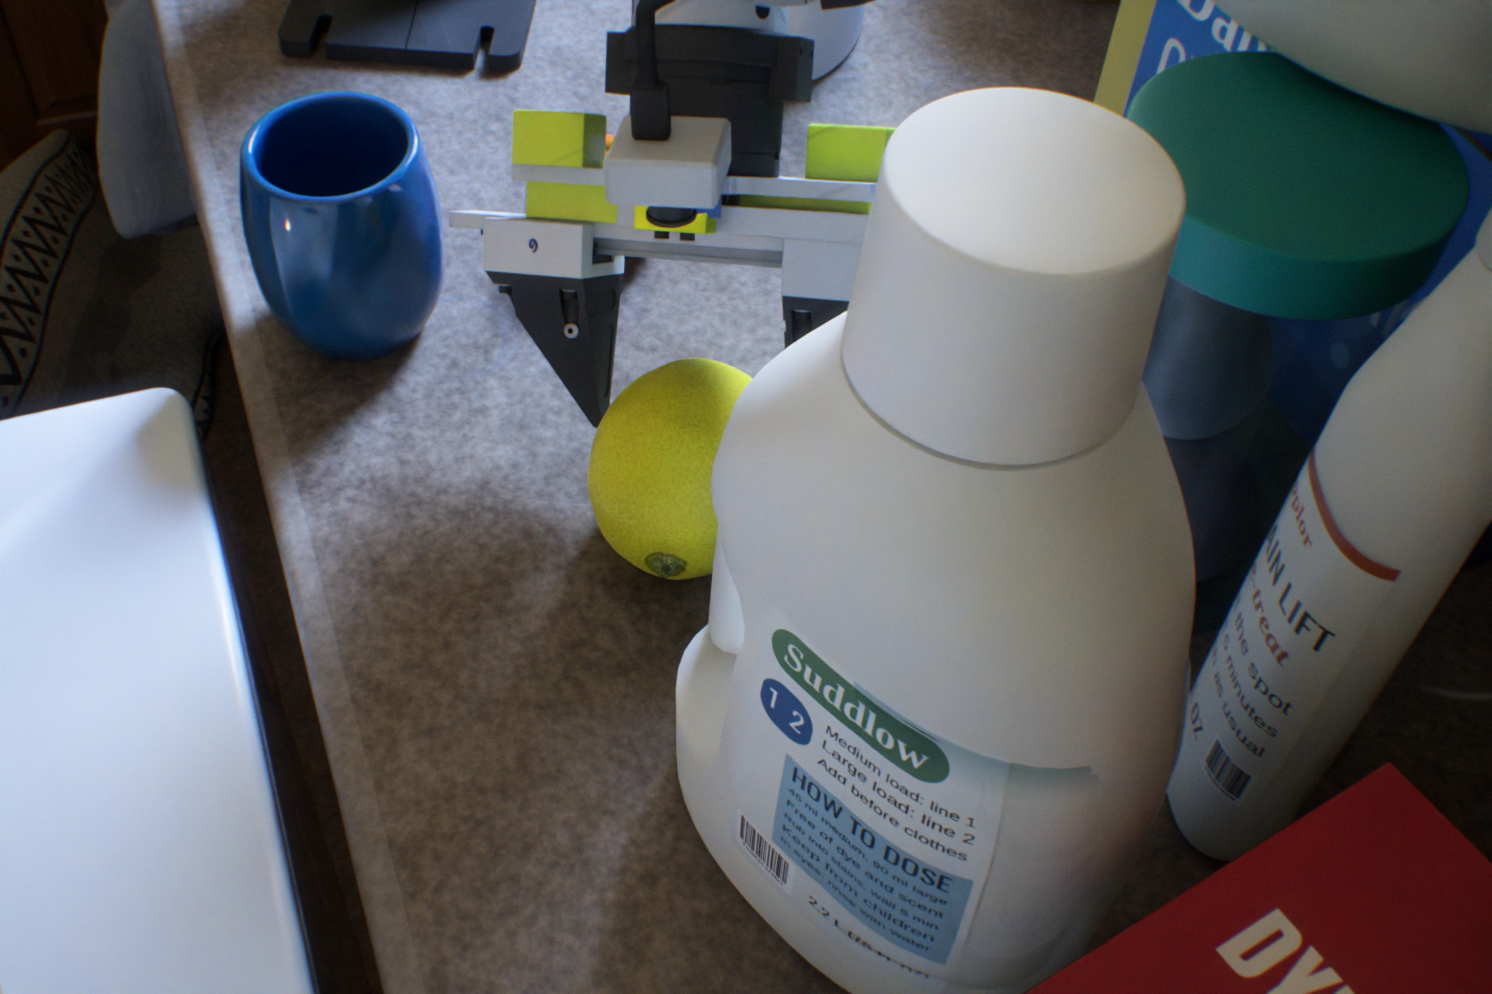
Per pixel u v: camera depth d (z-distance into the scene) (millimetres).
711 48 549
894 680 385
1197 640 608
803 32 806
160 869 524
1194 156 485
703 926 524
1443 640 612
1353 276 462
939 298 319
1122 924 531
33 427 648
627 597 610
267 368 682
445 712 574
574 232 590
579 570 618
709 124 512
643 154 495
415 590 609
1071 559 355
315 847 795
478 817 547
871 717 400
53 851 527
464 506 637
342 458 650
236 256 727
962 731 384
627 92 583
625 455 576
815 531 375
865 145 569
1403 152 491
